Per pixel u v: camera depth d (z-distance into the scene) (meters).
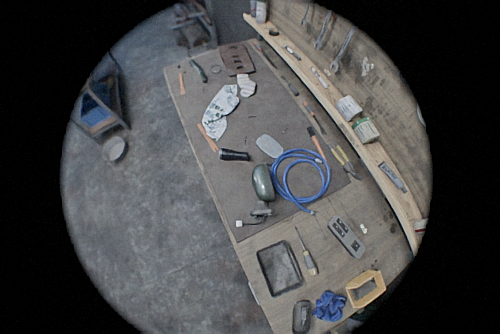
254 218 0.749
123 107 2.010
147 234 1.527
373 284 0.636
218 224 1.558
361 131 0.609
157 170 1.729
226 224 0.747
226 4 1.357
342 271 0.678
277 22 0.841
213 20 1.841
